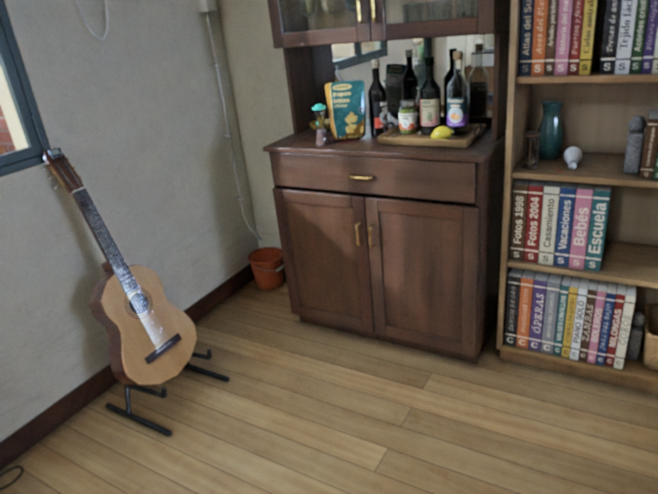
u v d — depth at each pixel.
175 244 2.457
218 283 2.764
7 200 1.749
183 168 2.436
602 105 1.809
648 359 1.832
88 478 1.768
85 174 1.996
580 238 1.762
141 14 2.114
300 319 2.541
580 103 1.842
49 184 1.873
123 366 1.869
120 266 1.919
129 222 2.208
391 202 1.941
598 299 1.798
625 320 1.780
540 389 1.942
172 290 2.480
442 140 1.831
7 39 1.680
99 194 2.062
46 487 1.747
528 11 1.561
